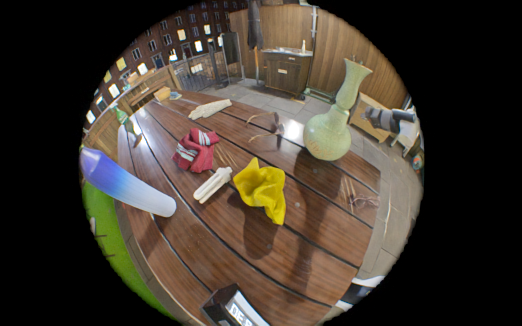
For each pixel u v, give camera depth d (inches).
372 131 51.37
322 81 71.87
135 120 28.39
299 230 10.06
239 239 10.08
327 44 45.66
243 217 11.24
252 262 8.81
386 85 35.92
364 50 30.48
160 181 14.15
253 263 8.75
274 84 81.20
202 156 14.10
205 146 15.84
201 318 4.89
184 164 14.55
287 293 6.75
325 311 4.51
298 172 13.50
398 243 20.06
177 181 13.97
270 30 58.13
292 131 17.31
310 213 10.82
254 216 11.22
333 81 65.59
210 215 11.49
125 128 27.08
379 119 10.68
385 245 23.11
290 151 15.22
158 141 19.14
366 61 35.87
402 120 6.57
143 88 53.84
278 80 76.28
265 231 10.35
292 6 30.16
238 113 20.92
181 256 9.03
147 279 23.05
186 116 22.66
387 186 36.89
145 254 8.59
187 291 6.84
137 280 21.20
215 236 10.39
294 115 67.42
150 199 8.30
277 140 16.46
